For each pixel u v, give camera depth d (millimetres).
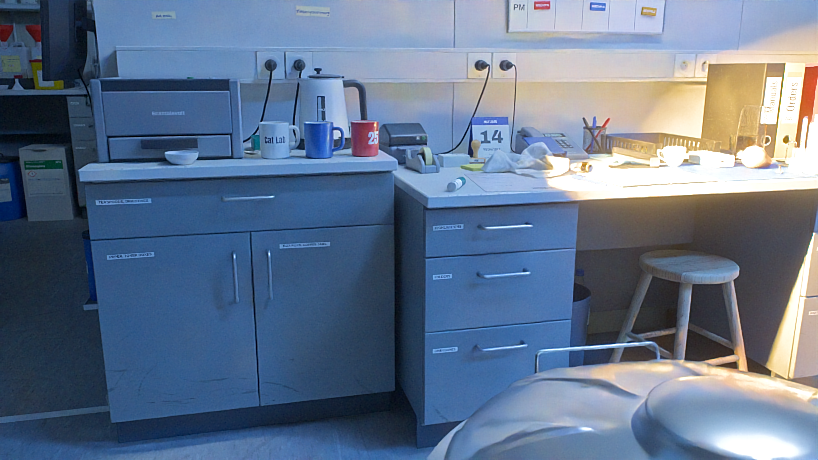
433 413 1798
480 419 646
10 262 3705
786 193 2053
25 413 2085
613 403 618
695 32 2519
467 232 1702
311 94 2001
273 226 1813
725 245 2328
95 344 2606
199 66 2085
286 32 2173
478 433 609
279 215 1810
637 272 2671
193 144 1760
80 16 2107
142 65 2046
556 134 2417
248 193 1777
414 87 2313
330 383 1957
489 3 2309
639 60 2434
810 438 506
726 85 2405
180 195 1737
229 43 2139
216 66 2097
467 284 1736
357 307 1924
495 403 675
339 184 1830
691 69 2489
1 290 3239
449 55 2264
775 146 2306
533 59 2338
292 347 1904
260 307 1855
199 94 1765
